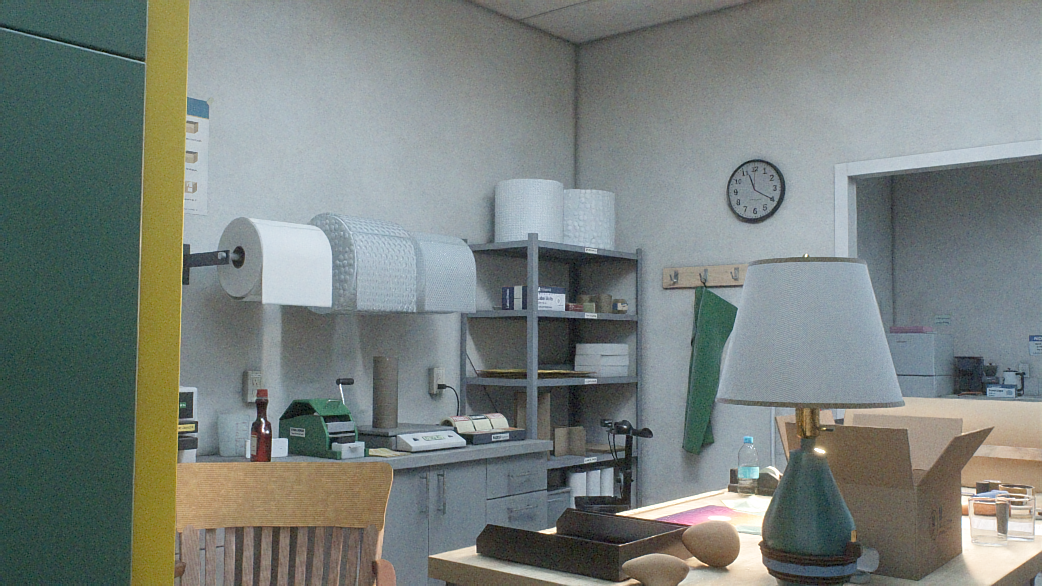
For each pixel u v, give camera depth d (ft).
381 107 14.131
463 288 13.231
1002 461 9.242
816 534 4.972
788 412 14.863
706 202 15.959
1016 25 13.027
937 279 29.586
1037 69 12.835
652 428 16.425
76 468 3.212
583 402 17.387
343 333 13.458
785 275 5.024
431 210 14.855
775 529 5.092
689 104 16.257
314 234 11.595
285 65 12.844
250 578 8.135
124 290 3.359
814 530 4.980
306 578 11.793
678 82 16.417
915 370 27.623
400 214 14.355
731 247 15.624
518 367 16.326
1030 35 12.909
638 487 16.334
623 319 16.163
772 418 14.810
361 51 13.869
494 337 15.882
